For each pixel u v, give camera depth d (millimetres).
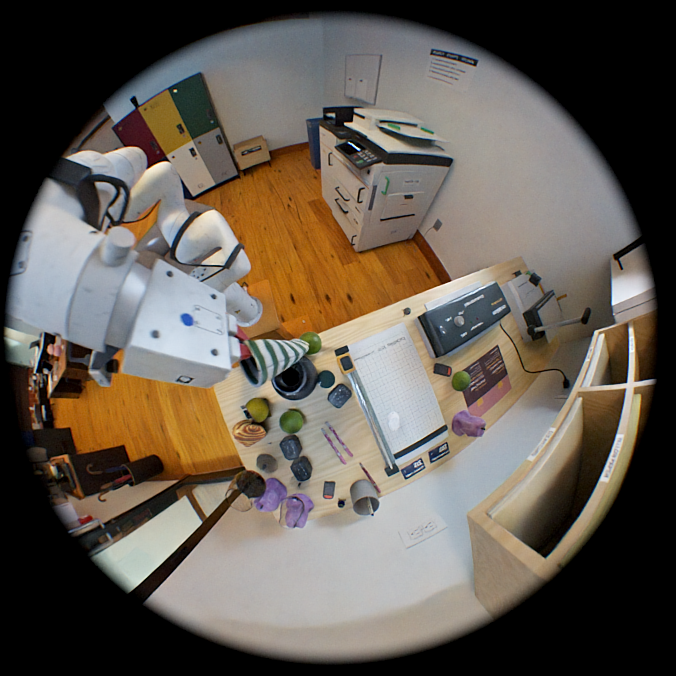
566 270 447
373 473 507
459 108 412
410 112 721
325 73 847
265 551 319
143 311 81
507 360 582
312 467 510
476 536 76
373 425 498
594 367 97
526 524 63
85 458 552
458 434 505
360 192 1025
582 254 311
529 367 573
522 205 542
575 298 437
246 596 129
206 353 118
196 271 367
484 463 383
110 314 56
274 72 705
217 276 384
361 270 1650
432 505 347
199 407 1381
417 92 509
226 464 1277
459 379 510
